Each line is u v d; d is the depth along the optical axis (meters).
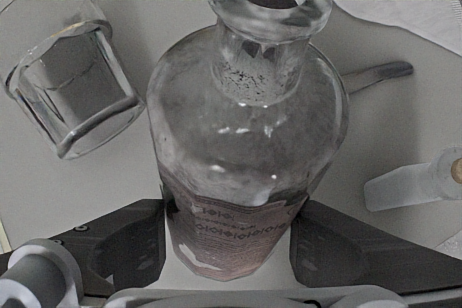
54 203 0.263
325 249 0.127
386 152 0.261
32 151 0.271
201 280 0.250
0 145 0.273
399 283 0.084
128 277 0.125
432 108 0.266
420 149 0.261
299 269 0.139
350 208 0.255
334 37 0.278
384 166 0.260
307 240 0.134
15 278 0.062
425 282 0.083
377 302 0.054
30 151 0.271
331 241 0.123
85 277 0.086
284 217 0.122
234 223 0.118
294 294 0.059
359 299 0.055
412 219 0.252
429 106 0.266
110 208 0.261
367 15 0.276
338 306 0.057
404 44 0.276
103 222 0.125
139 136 0.269
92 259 0.100
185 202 0.118
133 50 0.282
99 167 0.267
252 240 0.135
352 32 0.278
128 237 0.125
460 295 0.076
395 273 0.089
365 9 0.277
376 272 0.090
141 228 0.130
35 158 0.270
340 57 0.275
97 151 0.269
